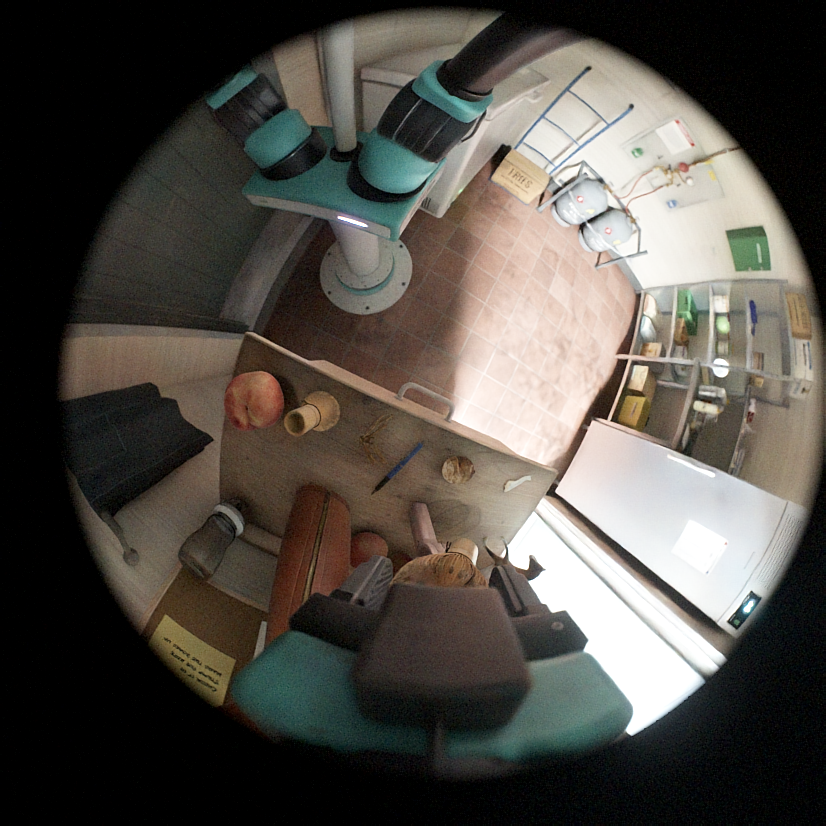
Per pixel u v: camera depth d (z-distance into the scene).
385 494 0.345
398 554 0.356
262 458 0.278
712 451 0.797
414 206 0.369
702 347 1.064
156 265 0.191
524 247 1.261
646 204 0.734
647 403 1.400
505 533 0.442
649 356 1.366
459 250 1.166
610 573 0.689
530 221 1.230
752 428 0.469
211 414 0.475
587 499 1.253
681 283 1.074
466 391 1.348
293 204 0.299
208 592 0.103
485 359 1.340
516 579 0.078
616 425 1.435
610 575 0.681
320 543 0.206
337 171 0.283
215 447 0.389
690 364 0.912
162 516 0.128
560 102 0.366
